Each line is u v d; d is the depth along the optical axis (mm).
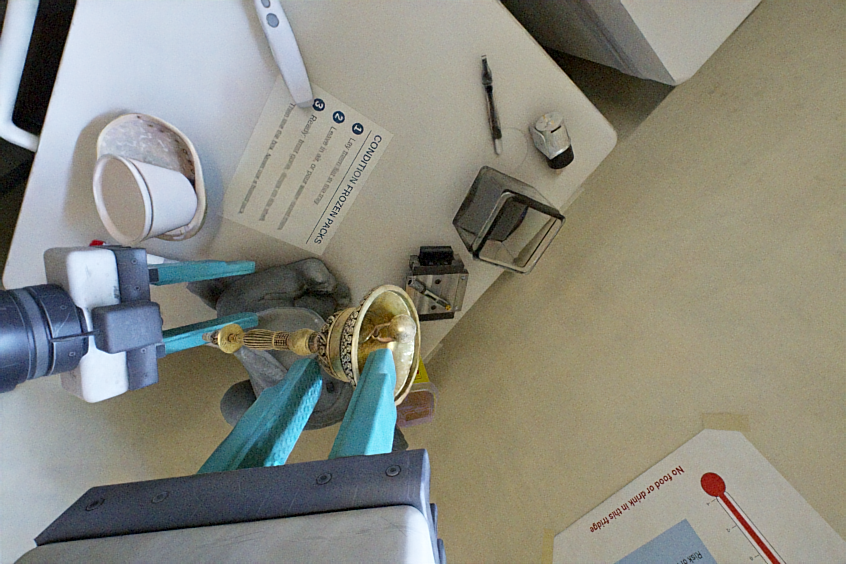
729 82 597
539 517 576
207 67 402
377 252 588
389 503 105
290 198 505
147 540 102
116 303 292
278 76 422
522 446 643
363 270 601
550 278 729
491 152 539
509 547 595
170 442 624
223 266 375
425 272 590
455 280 615
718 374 470
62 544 105
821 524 362
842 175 448
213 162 457
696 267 535
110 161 388
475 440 725
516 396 689
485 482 673
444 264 596
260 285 502
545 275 741
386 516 99
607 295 624
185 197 418
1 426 513
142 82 396
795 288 443
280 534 98
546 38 767
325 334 229
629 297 594
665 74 523
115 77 388
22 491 481
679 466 465
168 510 112
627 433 525
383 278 619
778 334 440
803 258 448
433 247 604
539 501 585
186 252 513
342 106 456
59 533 110
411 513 99
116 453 569
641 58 530
